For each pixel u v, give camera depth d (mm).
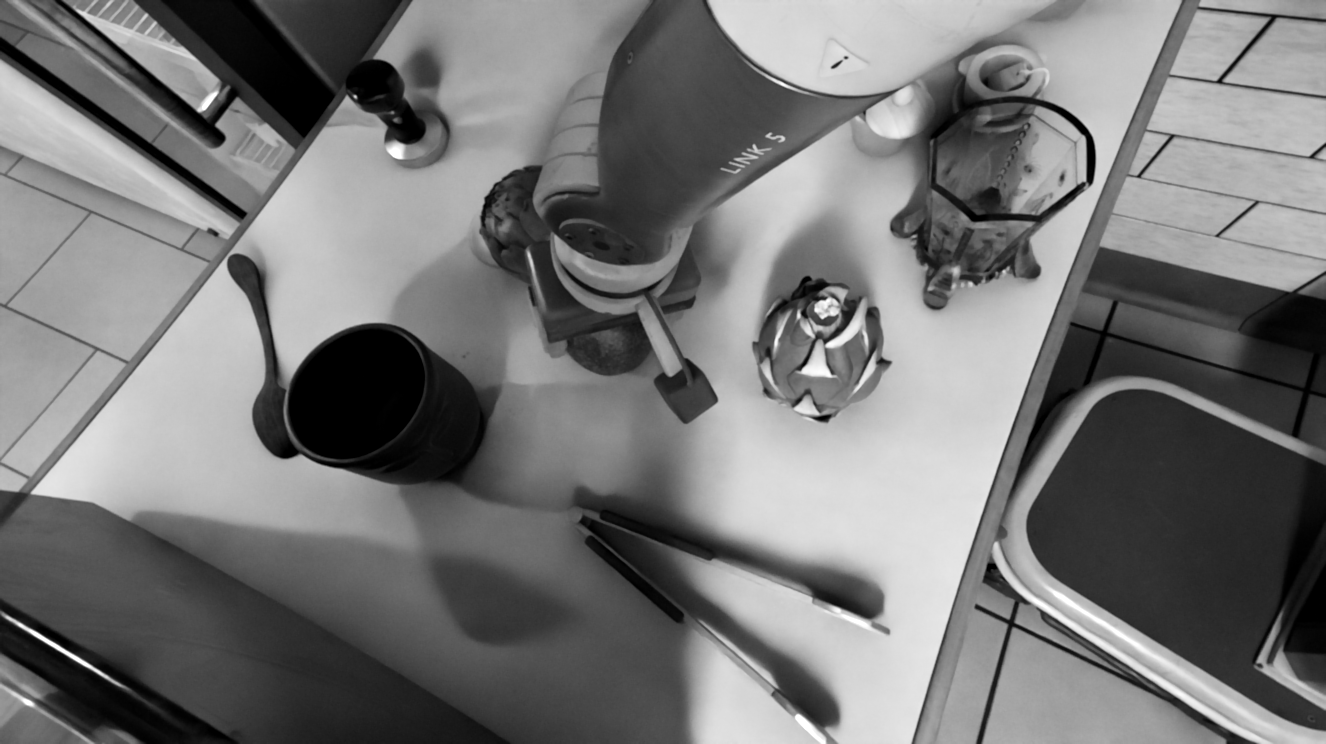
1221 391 1357
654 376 554
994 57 568
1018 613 1272
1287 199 1114
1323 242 1161
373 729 383
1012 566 1096
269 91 715
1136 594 1039
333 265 644
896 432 508
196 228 1903
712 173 220
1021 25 617
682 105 199
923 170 583
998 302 532
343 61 776
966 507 483
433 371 458
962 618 460
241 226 676
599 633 490
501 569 518
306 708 372
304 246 657
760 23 164
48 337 1838
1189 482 1081
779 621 475
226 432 597
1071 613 1054
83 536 483
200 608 442
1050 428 1153
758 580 463
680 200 241
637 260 294
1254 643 1003
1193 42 955
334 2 746
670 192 236
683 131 206
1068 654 1241
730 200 603
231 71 685
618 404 550
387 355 516
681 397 358
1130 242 1319
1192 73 992
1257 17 905
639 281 328
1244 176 1104
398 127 641
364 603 526
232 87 723
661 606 467
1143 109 570
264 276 651
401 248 640
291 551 550
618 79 222
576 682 482
